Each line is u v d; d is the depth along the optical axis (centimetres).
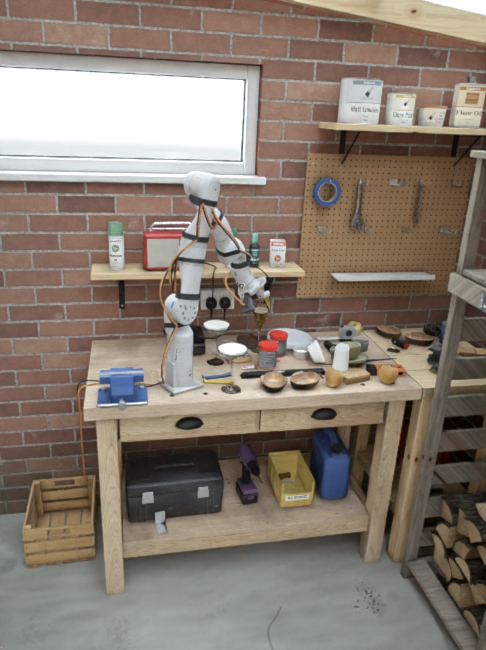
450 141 238.7
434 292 261.5
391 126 207.0
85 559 236.9
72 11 194.8
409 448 225.3
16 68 204.1
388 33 217.9
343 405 211.4
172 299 190.5
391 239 247.4
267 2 205.7
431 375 219.4
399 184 238.8
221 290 239.2
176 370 196.7
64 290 229.7
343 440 272.1
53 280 227.3
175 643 202.6
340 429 269.3
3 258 220.4
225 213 231.1
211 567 237.0
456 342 196.8
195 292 188.0
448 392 204.2
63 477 258.8
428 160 237.5
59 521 257.8
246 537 227.1
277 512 234.8
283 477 254.3
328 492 241.7
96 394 194.2
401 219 244.9
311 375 210.9
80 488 262.0
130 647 200.3
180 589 225.5
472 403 209.0
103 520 207.8
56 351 238.5
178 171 225.6
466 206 251.2
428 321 269.3
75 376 244.3
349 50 217.4
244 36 208.3
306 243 240.3
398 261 252.0
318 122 224.6
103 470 200.0
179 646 201.5
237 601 221.0
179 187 223.7
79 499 264.5
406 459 228.1
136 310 238.8
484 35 215.6
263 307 229.9
